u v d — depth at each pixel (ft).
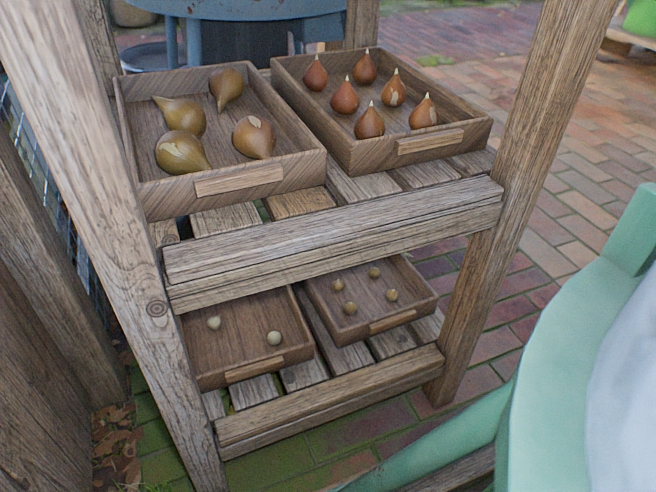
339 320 2.528
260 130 1.604
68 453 1.968
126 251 1.142
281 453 2.489
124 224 1.091
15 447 1.506
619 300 0.792
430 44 8.322
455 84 6.816
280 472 2.411
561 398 0.641
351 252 1.532
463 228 1.702
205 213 1.482
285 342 2.402
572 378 0.667
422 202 1.571
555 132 1.519
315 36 3.517
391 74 2.380
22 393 1.665
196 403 1.687
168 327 1.374
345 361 2.351
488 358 3.016
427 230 1.622
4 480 1.384
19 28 0.771
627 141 5.526
